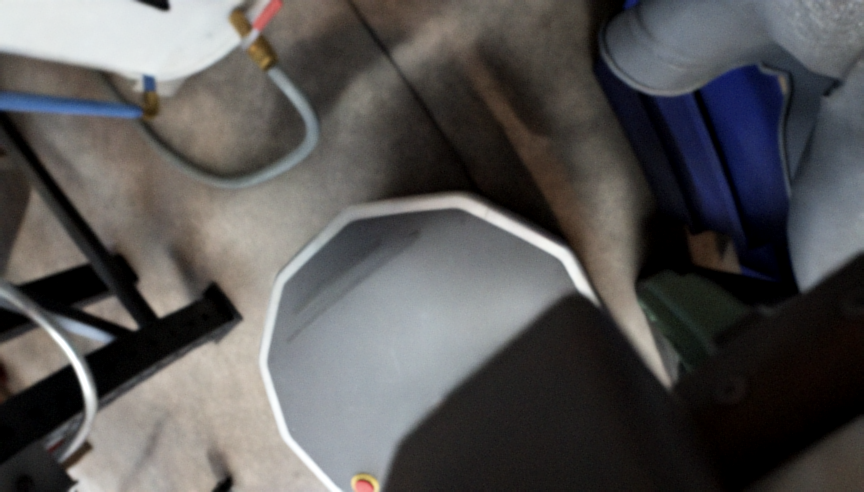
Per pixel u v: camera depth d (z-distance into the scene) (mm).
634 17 127
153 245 728
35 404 433
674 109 300
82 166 622
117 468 1238
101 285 694
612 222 571
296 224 669
